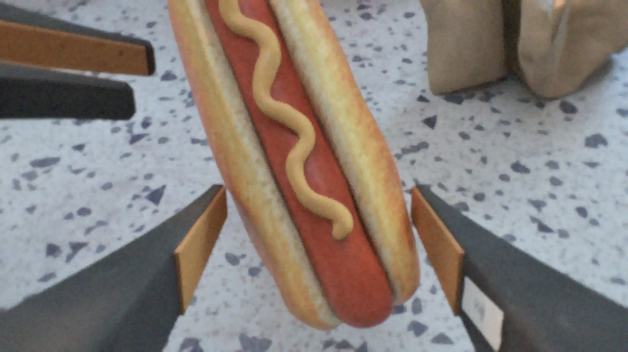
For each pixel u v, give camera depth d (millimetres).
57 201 301
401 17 442
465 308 104
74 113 144
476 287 97
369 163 149
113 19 474
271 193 147
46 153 334
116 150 332
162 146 332
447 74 344
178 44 170
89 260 267
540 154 305
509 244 109
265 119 150
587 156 301
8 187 312
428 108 345
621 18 325
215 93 155
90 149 335
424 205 143
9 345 71
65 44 157
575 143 310
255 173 148
